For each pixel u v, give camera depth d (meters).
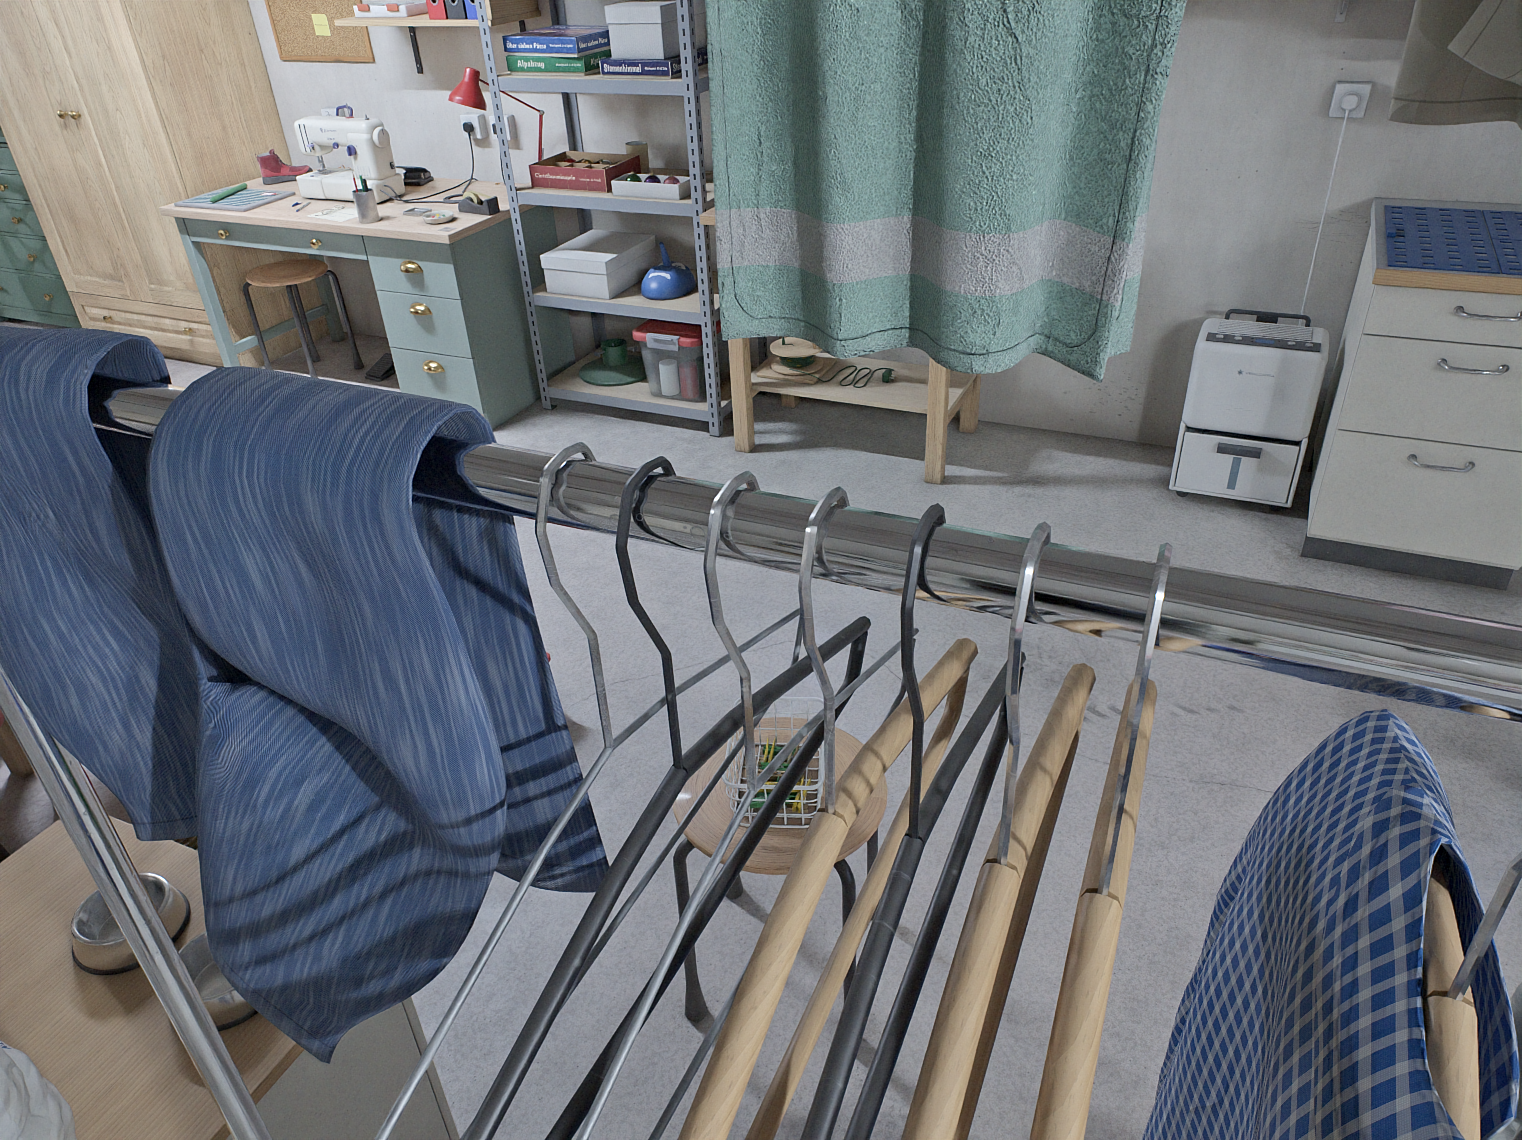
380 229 3.778
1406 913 0.367
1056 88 0.891
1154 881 2.155
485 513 0.436
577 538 3.410
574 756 0.504
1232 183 3.254
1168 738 2.503
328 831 0.539
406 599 0.409
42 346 0.469
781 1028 1.920
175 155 4.275
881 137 0.978
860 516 0.337
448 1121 1.578
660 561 3.269
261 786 0.526
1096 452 3.732
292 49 4.456
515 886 2.224
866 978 0.362
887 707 2.644
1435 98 1.091
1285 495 3.258
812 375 3.764
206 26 4.293
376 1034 1.380
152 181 4.376
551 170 3.773
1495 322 2.572
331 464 0.391
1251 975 0.516
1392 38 2.921
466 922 0.522
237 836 0.540
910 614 0.323
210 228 4.179
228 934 0.581
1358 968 0.371
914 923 2.097
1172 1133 0.612
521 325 4.171
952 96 0.913
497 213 3.878
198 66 4.293
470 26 4.068
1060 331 1.016
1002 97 0.890
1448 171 3.016
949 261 0.982
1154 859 2.203
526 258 3.940
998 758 0.568
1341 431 2.841
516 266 4.075
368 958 0.557
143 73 4.101
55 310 5.270
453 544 0.449
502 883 2.233
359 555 0.403
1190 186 3.306
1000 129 0.902
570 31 3.609
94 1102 1.190
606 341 4.273
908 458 3.764
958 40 0.890
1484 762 2.391
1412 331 2.655
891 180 0.999
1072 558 0.311
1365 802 0.453
